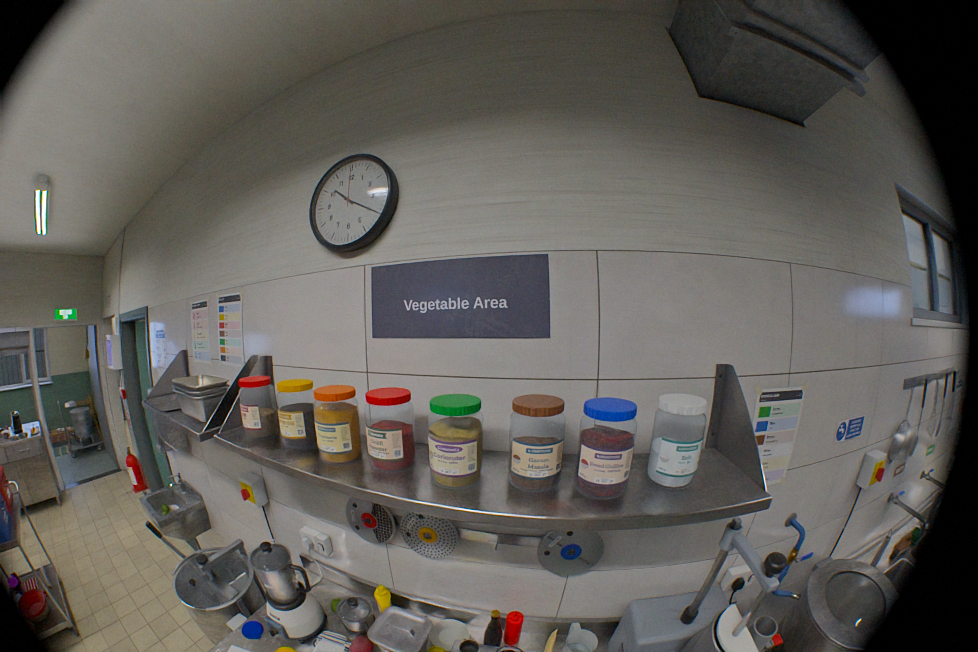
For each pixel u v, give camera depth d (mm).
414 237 732
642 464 543
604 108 564
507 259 668
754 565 256
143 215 1399
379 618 650
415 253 734
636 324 594
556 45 573
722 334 527
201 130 934
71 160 529
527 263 655
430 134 702
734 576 460
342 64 779
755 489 331
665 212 551
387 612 681
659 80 501
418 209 725
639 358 596
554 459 496
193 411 764
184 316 1125
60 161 465
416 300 738
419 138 712
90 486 1545
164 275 1212
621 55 522
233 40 511
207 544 1366
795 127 357
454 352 721
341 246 753
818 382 418
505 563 716
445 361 729
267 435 722
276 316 893
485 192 673
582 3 499
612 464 435
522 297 664
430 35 677
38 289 1121
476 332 700
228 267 975
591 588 643
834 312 386
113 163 795
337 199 774
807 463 423
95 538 970
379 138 747
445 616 767
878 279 281
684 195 531
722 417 519
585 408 487
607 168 583
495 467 612
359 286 787
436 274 719
